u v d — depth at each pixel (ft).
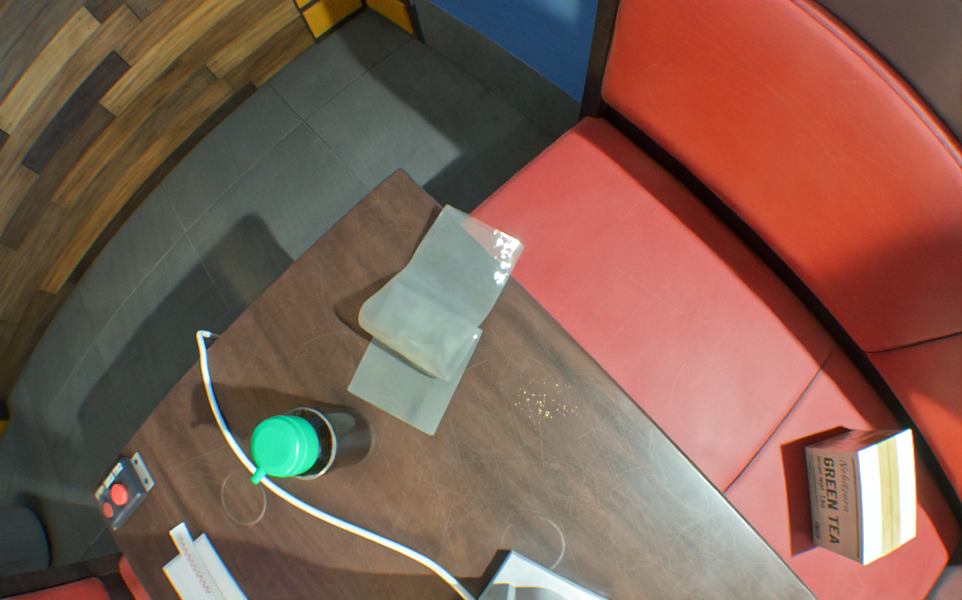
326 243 1.565
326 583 1.275
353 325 1.481
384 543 1.277
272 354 1.482
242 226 4.401
